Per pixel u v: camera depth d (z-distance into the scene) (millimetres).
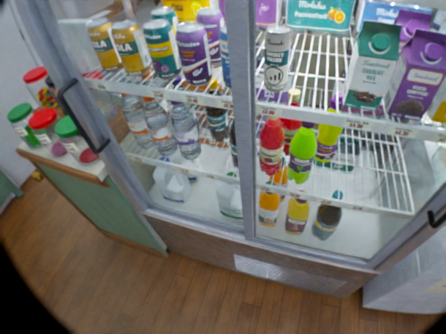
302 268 981
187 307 1225
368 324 1119
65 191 1131
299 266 973
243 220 791
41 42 479
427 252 706
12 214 1605
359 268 820
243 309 1217
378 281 1023
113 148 748
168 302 1242
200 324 1163
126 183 859
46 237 1496
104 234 1469
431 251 685
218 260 1230
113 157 774
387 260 718
